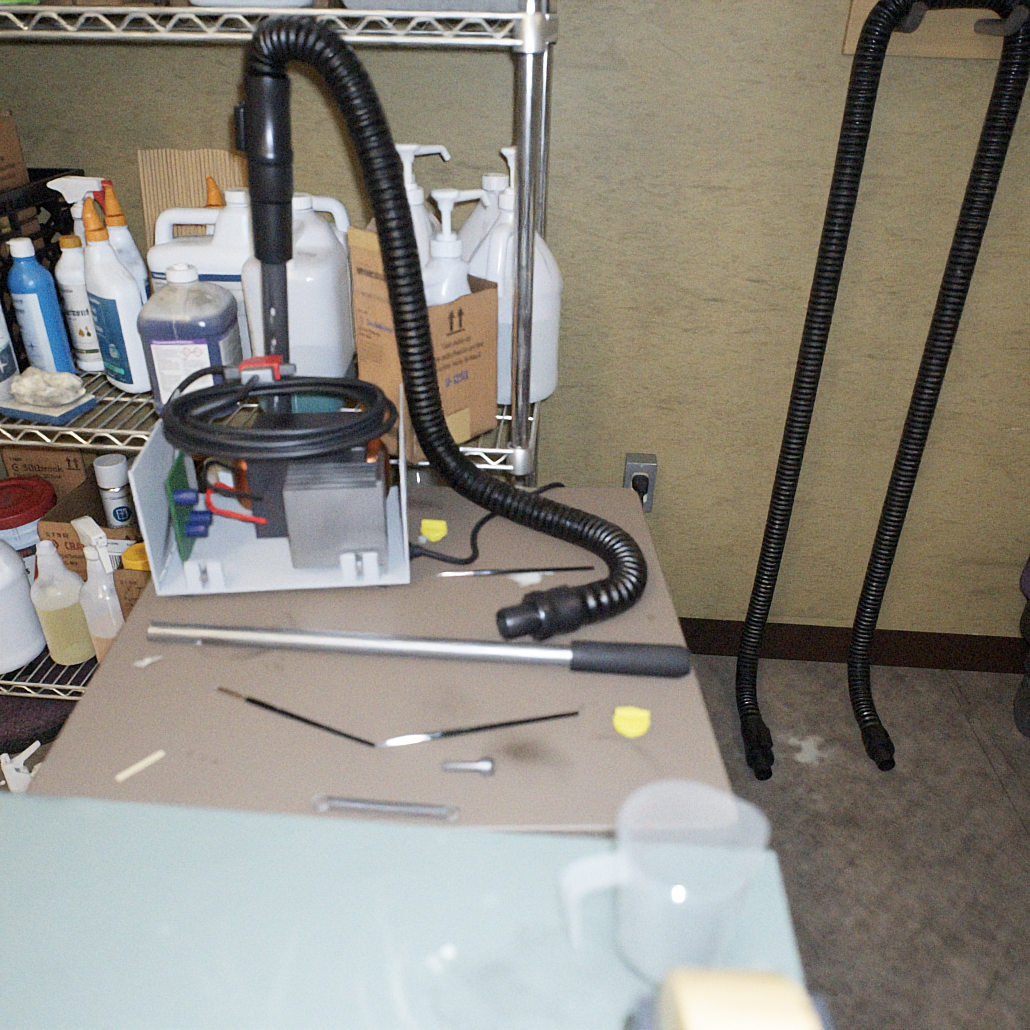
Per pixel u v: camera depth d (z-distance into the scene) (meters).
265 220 1.001
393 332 1.082
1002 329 1.549
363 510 0.944
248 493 0.966
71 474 1.753
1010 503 1.724
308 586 0.969
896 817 1.578
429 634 0.921
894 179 1.436
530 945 0.498
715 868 0.546
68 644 1.601
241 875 0.535
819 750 1.721
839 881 1.458
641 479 1.685
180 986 0.473
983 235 1.383
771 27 1.339
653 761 0.770
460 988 0.475
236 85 1.441
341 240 1.413
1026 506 1.724
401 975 0.481
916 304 1.539
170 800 0.721
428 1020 0.460
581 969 0.486
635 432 1.709
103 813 0.573
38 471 1.752
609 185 1.477
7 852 0.545
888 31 1.239
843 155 1.331
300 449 0.901
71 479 1.759
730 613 1.914
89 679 1.787
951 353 1.579
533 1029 0.457
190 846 0.552
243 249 1.310
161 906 0.515
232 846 0.553
